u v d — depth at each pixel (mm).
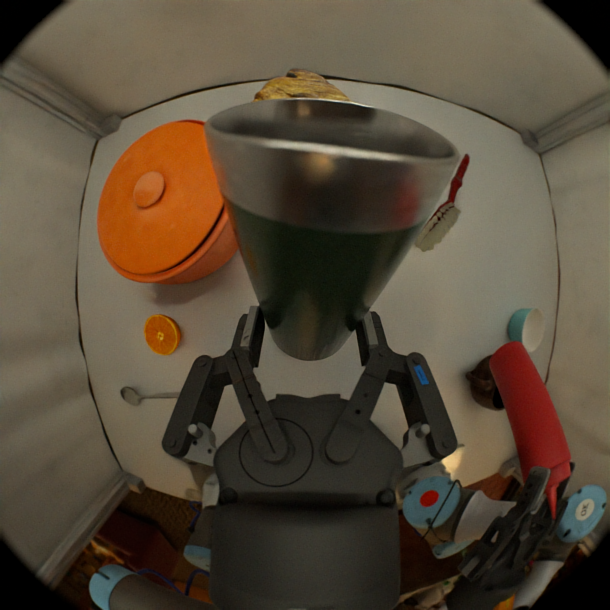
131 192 225
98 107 264
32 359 235
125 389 385
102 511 250
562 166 259
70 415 309
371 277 80
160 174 216
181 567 1579
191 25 154
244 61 273
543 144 278
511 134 327
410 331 372
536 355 374
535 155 328
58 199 283
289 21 183
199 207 230
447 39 158
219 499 69
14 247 183
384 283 94
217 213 233
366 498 67
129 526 1166
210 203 231
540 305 363
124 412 398
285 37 221
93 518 211
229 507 57
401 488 374
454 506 188
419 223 63
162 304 374
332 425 94
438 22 128
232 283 369
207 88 511
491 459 400
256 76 321
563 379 318
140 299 374
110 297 375
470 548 1305
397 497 391
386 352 119
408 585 544
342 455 76
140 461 411
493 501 164
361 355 142
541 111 204
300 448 86
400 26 164
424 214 60
